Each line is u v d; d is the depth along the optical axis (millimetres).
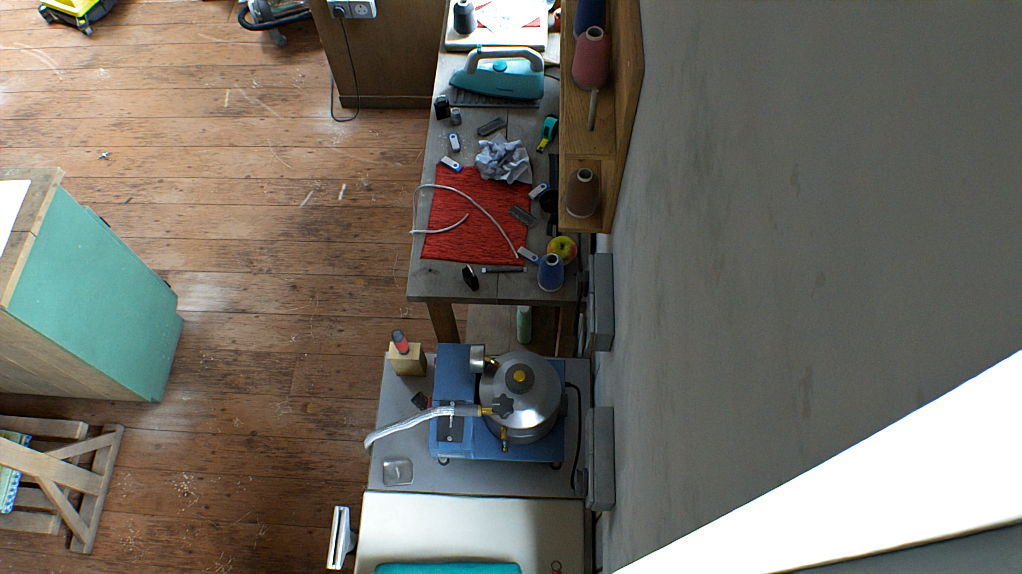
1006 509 458
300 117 3030
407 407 1584
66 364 1992
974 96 215
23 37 3344
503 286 1620
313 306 2579
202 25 3336
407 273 2643
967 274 218
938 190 237
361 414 2378
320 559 2149
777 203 407
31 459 1870
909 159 257
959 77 223
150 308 2308
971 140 217
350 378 2441
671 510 683
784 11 397
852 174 307
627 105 1019
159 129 3011
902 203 262
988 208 208
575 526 1444
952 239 227
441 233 1689
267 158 2919
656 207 833
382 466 1507
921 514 477
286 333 2527
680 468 651
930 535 594
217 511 2219
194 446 2324
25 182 1760
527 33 1975
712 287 556
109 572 2122
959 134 224
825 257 335
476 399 1460
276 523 2202
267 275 2645
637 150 1008
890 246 271
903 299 260
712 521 527
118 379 2123
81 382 2157
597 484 1141
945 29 231
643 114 956
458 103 1886
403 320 2548
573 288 1616
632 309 1016
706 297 575
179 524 2198
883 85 278
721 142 538
